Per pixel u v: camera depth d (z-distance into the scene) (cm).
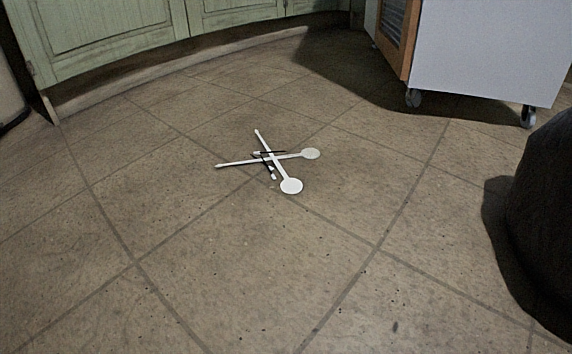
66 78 60.5
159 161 48.8
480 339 21.8
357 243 33.7
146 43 75.7
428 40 48.3
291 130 56.4
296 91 73.1
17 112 68.0
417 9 45.3
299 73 85.3
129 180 44.4
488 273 28.0
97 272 29.5
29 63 50.6
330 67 90.3
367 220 36.7
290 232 35.5
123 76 78.9
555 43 41.0
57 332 22.2
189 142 53.8
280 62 95.8
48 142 57.0
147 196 41.2
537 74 46.5
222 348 23.3
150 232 35.3
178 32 82.7
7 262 28.6
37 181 44.3
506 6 39.8
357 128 56.7
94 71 70.3
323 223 36.6
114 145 54.1
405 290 27.8
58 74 58.2
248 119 60.7
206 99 70.8
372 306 26.6
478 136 54.1
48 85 57.1
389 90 74.0
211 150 51.2
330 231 35.4
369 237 34.3
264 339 24.2
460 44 47.2
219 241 34.4
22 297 24.8
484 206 37.2
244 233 35.5
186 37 85.9
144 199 40.6
